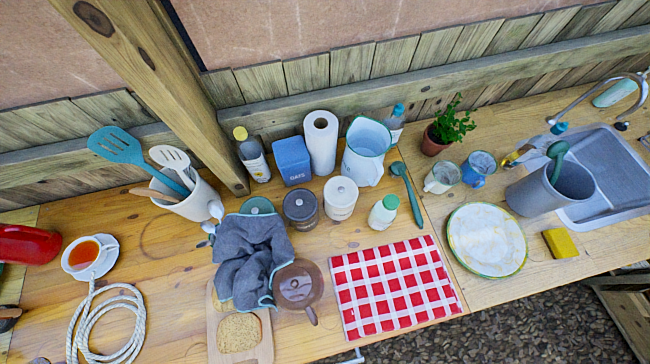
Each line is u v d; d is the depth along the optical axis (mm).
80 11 267
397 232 740
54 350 626
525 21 616
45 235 665
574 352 1370
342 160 760
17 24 400
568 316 1441
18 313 628
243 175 758
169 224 756
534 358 1361
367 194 790
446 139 730
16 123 520
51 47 441
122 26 301
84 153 590
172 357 618
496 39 646
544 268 695
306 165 706
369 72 640
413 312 647
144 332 634
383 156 679
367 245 725
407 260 702
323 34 546
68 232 748
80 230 750
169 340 632
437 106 861
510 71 720
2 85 476
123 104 543
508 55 690
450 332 1415
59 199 798
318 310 657
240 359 600
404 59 630
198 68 533
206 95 574
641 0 652
